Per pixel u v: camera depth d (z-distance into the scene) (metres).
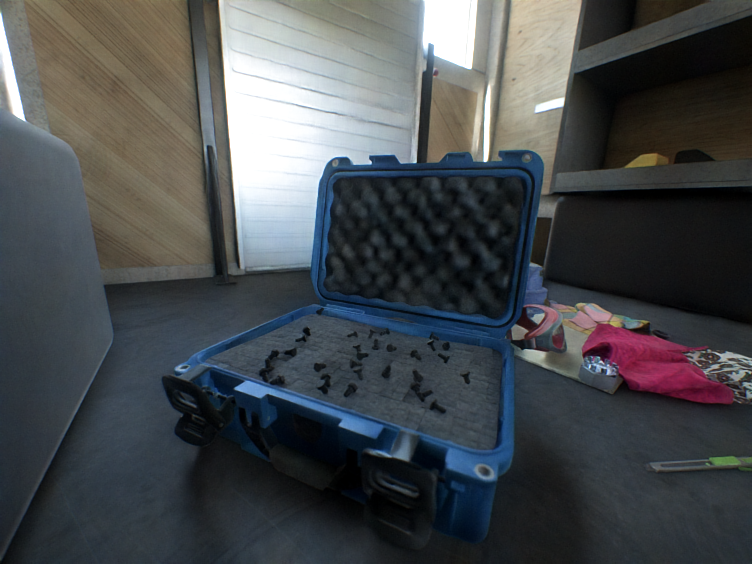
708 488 0.292
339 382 0.321
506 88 1.558
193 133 1.004
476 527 0.229
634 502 0.275
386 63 1.249
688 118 1.016
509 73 1.535
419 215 0.487
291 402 0.276
